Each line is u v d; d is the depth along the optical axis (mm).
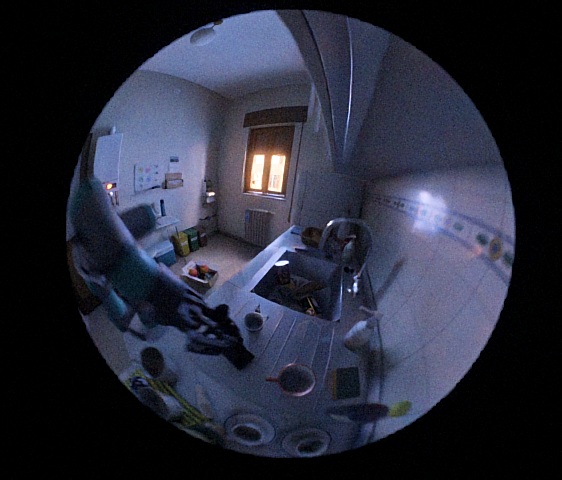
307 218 1267
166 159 1219
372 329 253
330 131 252
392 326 238
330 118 188
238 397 122
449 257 128
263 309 402
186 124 1229
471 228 74
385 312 308
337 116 172
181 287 115
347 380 165
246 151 2023
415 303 193
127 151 538
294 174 1879
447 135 58
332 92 106
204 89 1050
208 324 129
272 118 1615
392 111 96
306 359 251
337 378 175
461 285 77
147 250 1035
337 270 733
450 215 135
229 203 2487
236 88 1315
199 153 1762
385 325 273
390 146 215
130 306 173
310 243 892
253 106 1635
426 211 228
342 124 199
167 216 1417
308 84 1220
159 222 1162
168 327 299
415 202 287
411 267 261
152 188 1161
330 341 307
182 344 200
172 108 820
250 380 175
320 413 94
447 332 63
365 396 116
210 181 2258
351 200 1068
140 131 576
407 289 247
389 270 386
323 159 1662
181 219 1854
